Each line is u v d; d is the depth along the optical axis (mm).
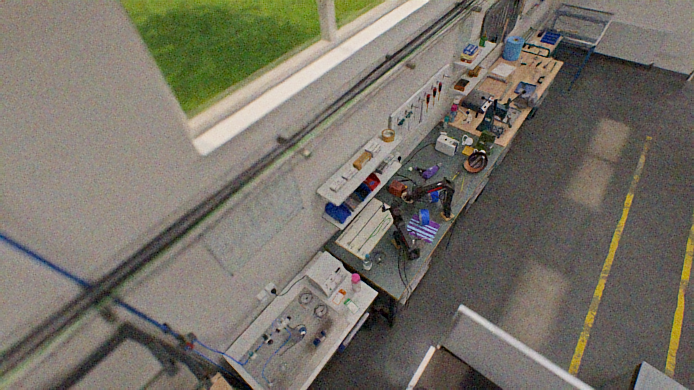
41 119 882
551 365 1448
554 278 3317
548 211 3838
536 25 5475
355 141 2331
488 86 3990
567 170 4227
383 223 2772
